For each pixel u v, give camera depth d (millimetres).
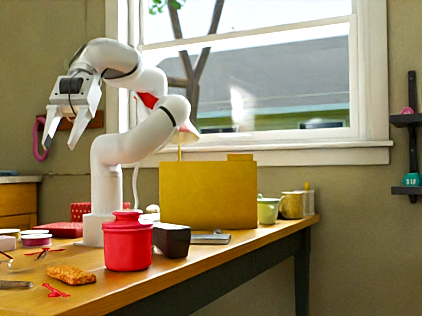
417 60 1843
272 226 1592
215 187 1526
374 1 1901
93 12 2542
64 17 2631
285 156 2057
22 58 2769
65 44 2626
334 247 1975
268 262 1564
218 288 1223
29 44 2745
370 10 1910
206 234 1314
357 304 1932
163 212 1499
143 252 920
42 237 1220
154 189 2363
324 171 1997
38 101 2710
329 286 1982
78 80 1123
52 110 1124
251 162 1546
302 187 2037
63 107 1135
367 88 1915
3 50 2839
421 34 1837
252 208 1544
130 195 2426
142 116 1378
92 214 1243
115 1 2467
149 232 935
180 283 1051
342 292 1959
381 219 1895
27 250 1167
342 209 1963
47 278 864
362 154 1917
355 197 1940
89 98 1128
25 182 2685
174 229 1035
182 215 1508
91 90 1140
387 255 1883
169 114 1263
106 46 1183
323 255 1995
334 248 1975
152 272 907
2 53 2842
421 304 1826
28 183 2615
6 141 2820
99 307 732
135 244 909
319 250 2002
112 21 2471
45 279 856
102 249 1177
